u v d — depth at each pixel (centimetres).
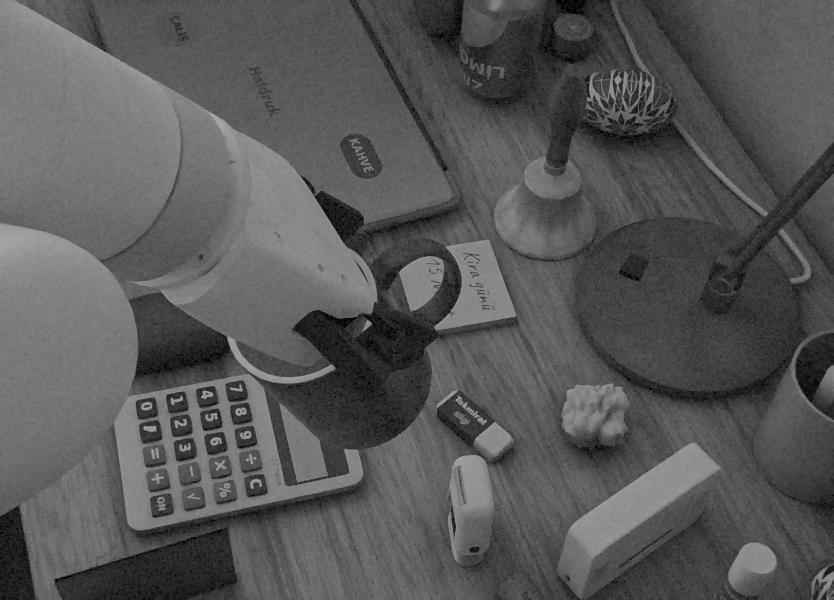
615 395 85.9
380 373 54.0
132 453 84.6
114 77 42.8
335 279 52.6
